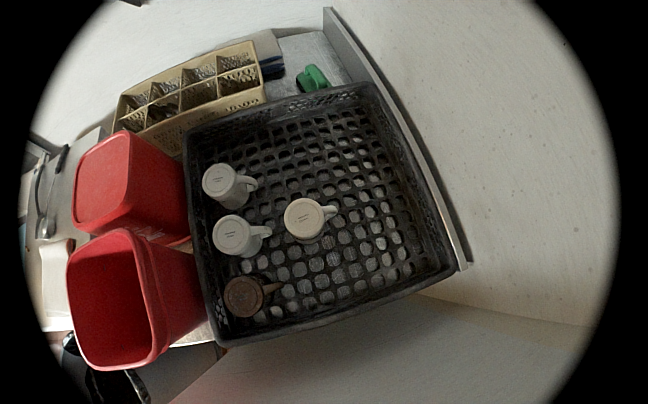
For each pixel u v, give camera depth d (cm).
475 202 36.1
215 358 104.1
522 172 24.1
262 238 46.5
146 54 55.6
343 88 49.0
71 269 25.9
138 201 31.2
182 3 45.2
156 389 51.6
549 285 22.0
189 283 39.2
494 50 20.8
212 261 44.2
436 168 45.5
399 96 49.7
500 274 32.8
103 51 44.8
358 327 60.7
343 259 47.3
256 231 41.2
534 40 14.6
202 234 43.9
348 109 57.1
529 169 22.8
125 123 45.9
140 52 53.6
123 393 64.6
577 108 13.3
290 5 59.3
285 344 63.3
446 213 41.1
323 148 53.9
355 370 35.5
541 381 13.3
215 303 39.6
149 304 24.5
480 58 23.7
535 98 18.3
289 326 36.8
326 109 55.2
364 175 52.1
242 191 47.1
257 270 46.6
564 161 17.1
